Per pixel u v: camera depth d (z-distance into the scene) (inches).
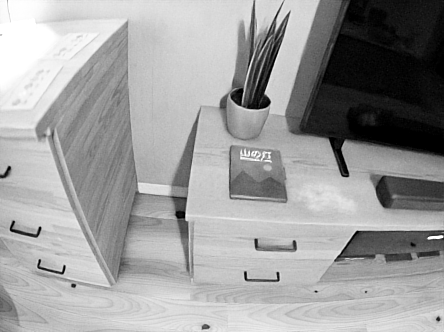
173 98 34.81
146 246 39.54
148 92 33.61
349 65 27.35
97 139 24.50
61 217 21.05
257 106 31.47
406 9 23.18
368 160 36.35
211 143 31.50
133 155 39.93
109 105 26.62
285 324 36.85
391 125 33.23
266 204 27.57
